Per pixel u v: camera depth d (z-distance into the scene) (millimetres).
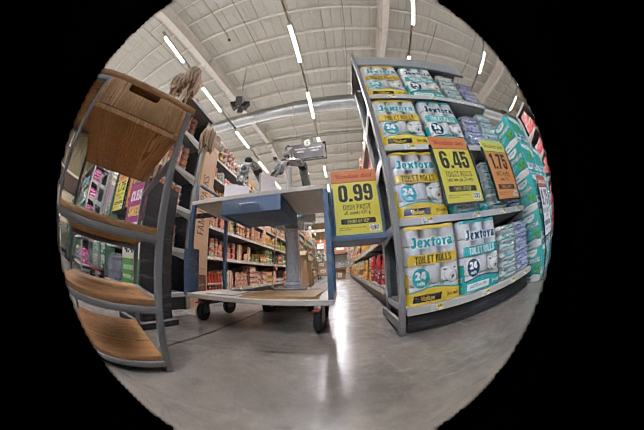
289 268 2069
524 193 748
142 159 657
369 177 1234
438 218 906
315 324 989
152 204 934
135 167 702
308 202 1403
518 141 708
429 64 1229
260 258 3466
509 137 812
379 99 1190
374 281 2219
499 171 829
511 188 780
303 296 1093
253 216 1349
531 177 626
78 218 259
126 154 591
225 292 1333
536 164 613
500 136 935
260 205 1223
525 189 728
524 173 713
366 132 1541
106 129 406
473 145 981
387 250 1300
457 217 882
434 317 782
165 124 556
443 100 1082
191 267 1229
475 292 733
